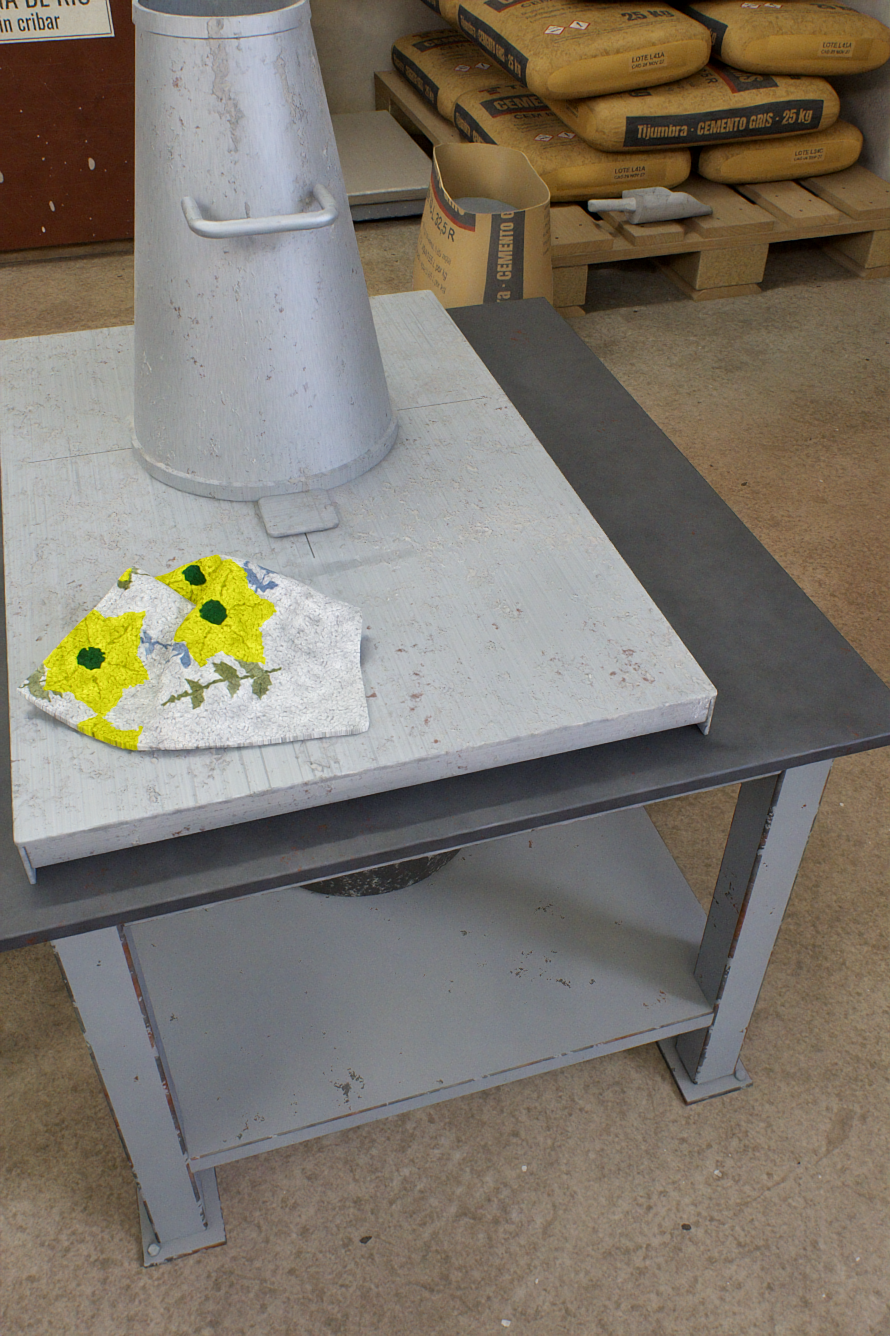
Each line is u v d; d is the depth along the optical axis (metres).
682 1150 0.977
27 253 2.374
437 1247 0.916
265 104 0.712
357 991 0.952
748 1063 1.038
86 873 0.627
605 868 1.051
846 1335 0.870
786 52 2.151
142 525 0.815
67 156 2.246
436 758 0.652
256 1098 0.881
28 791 0.624
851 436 1.874
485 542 0.802
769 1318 0.879
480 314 1.160
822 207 2.250
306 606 0.696
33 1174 0.957
